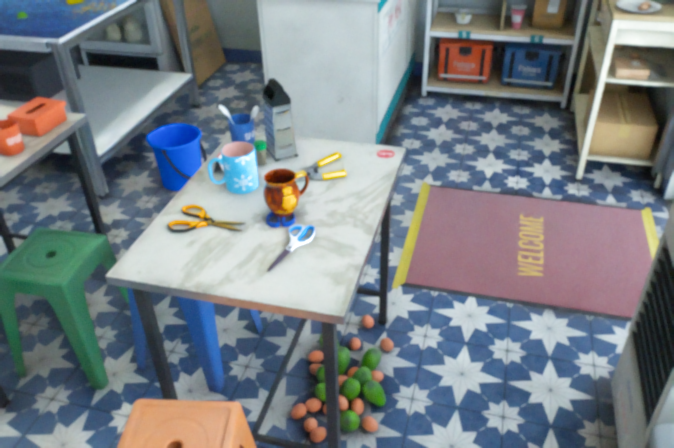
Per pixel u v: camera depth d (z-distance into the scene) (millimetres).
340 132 3298
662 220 2889
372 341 2310
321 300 1412
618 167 3289
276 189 1601
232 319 2424
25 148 2053
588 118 3289
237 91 4239
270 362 2239
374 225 1646
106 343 2336
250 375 2191
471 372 2177
